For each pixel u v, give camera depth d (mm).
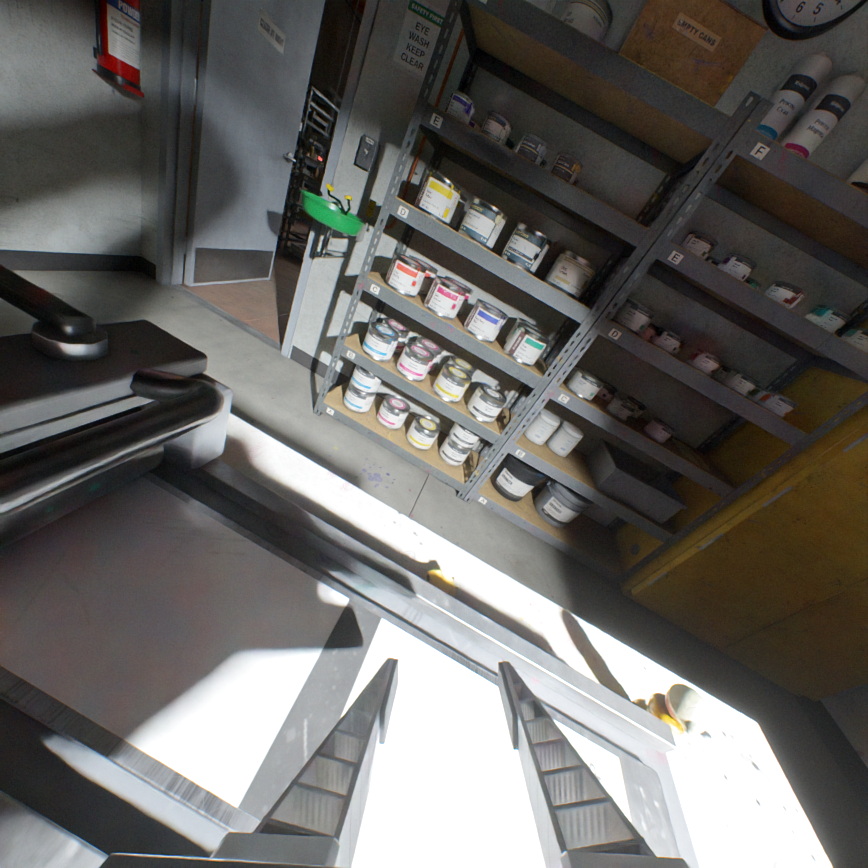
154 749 111
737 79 1178
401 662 166
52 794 99
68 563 138
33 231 1614
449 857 121
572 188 1127
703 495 1608
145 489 176
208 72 1724
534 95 1321
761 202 1251
